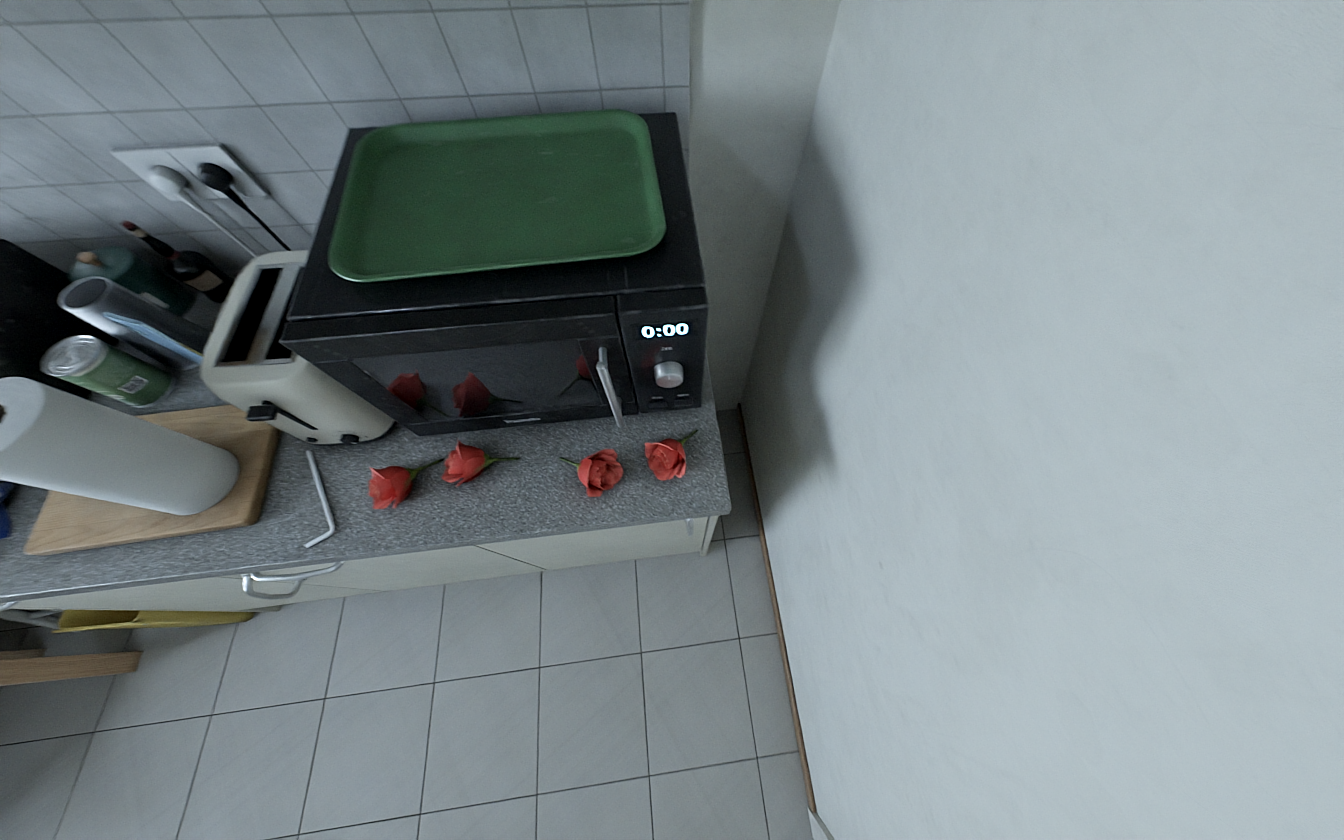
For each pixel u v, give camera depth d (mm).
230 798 1237
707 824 1241
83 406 517
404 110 655
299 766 1271
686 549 1335
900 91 497
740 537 1582
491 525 682
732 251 1009
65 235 764
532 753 1299
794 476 1091
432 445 735
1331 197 194
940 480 499
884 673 698
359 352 508
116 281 736
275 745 1290
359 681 1364
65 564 642
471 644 1415
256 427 719
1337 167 192
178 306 820
